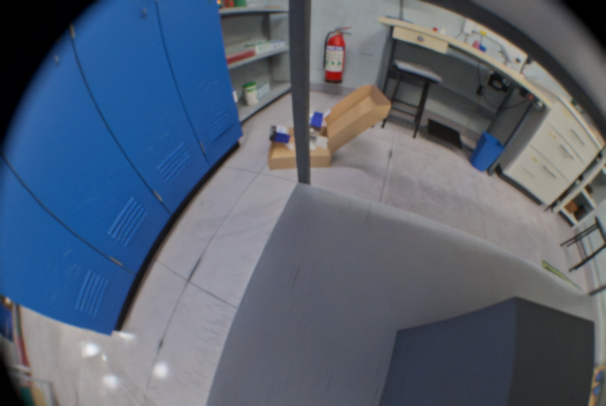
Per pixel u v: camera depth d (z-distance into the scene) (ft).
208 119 2.081
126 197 1.354
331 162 3.087
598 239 1.942
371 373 1.116
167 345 1.655
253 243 2.333
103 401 0.941
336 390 1.058
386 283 1.410
